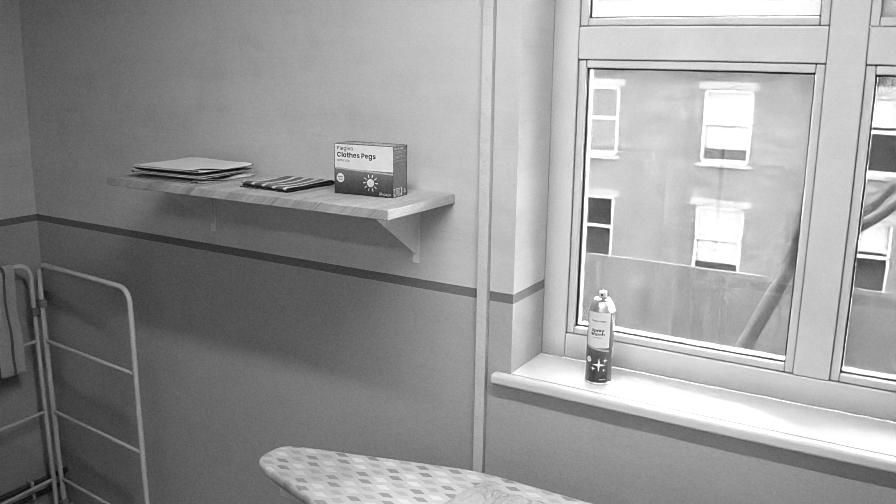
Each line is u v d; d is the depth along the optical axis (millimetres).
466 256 1815
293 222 2063
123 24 2262
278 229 2094
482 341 1815
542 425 1793
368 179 1744
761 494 1564
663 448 1654
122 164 2371
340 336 2050
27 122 2578
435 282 1871
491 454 1877
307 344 2114
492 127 1715
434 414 1942
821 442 1478
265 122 2051
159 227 2335
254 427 2279
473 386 1869
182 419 2441
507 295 1779
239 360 2260
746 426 1547
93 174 2451
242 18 2029
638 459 1687
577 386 1740
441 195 1773
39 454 2758
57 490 2743
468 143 1760
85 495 2806
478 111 1734
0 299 2463
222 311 2260
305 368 2134
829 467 1488
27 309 2659
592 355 1740
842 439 1490
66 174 2523
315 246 2039
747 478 1573
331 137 1950
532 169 1776
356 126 1906
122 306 2493
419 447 1984
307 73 1953
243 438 2312
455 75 1746
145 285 2416
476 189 1771
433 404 1938
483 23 1672
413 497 1631
